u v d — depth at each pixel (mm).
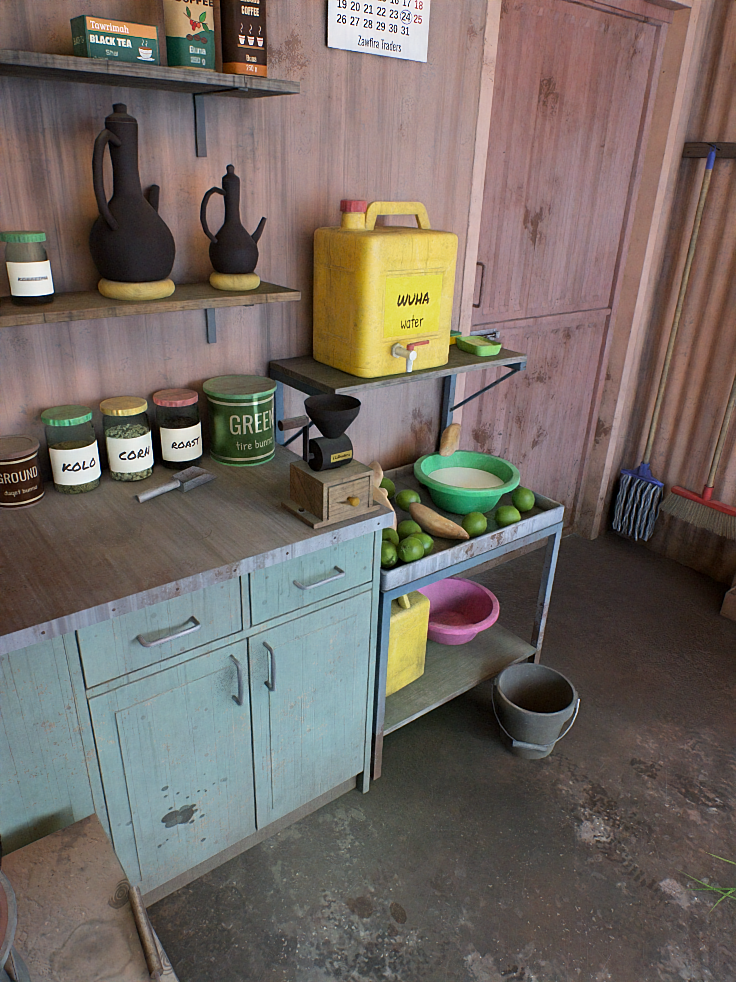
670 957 1441
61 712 1164
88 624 1112
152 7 1331
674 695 2188
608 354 2798
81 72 1145
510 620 2529
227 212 1451
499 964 1419
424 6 1675
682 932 1491
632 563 2935
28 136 1287
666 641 2444
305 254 1729
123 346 1541
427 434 2225
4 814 1166
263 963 1404
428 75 1762
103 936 1008
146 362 1578
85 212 1390
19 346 1407
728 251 2504
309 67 1562
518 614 2565
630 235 2609
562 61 2139
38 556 1241
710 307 2597
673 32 2327
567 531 3093
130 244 1292
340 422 1334
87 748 1222
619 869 1626
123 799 1314
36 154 1302
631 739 2009
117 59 1206
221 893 1538
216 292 1470
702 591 2752
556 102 2185
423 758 1918
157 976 948
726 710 2132
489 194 2137
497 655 2089
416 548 1630
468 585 2260
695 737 2024
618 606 2635
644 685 2227
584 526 3115
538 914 1519
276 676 1444
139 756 1297
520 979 1393
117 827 1330
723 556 2783
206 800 1448
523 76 2053
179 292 1455
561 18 2062
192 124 1453
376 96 1698
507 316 2383
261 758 1511
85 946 994
